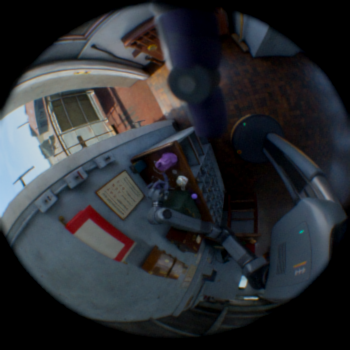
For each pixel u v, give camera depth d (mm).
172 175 679
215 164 1306
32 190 209
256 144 897
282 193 1248
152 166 707
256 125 795
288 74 392
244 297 1498
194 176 698
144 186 796
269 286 92
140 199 730
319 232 63
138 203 710
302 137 721
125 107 1522
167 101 1235
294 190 353
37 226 184
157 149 557
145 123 1579
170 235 807
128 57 623
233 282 1197
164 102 1258
